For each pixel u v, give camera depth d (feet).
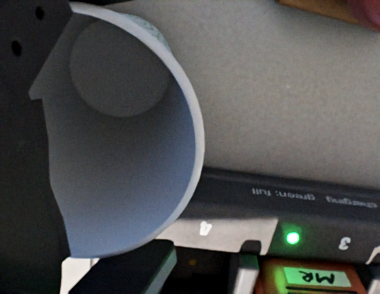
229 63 0.723
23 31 0.197
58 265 0.251
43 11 0.214
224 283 0.786
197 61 0.721
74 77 0.707
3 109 0.171
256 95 0.747
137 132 0.671
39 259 0.233
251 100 0.751
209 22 0.694
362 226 0.689
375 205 0.745
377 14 0.471
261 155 0.794
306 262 0.728
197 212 0.667
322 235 0.690
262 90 0.744
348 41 0.710
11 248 0.210
